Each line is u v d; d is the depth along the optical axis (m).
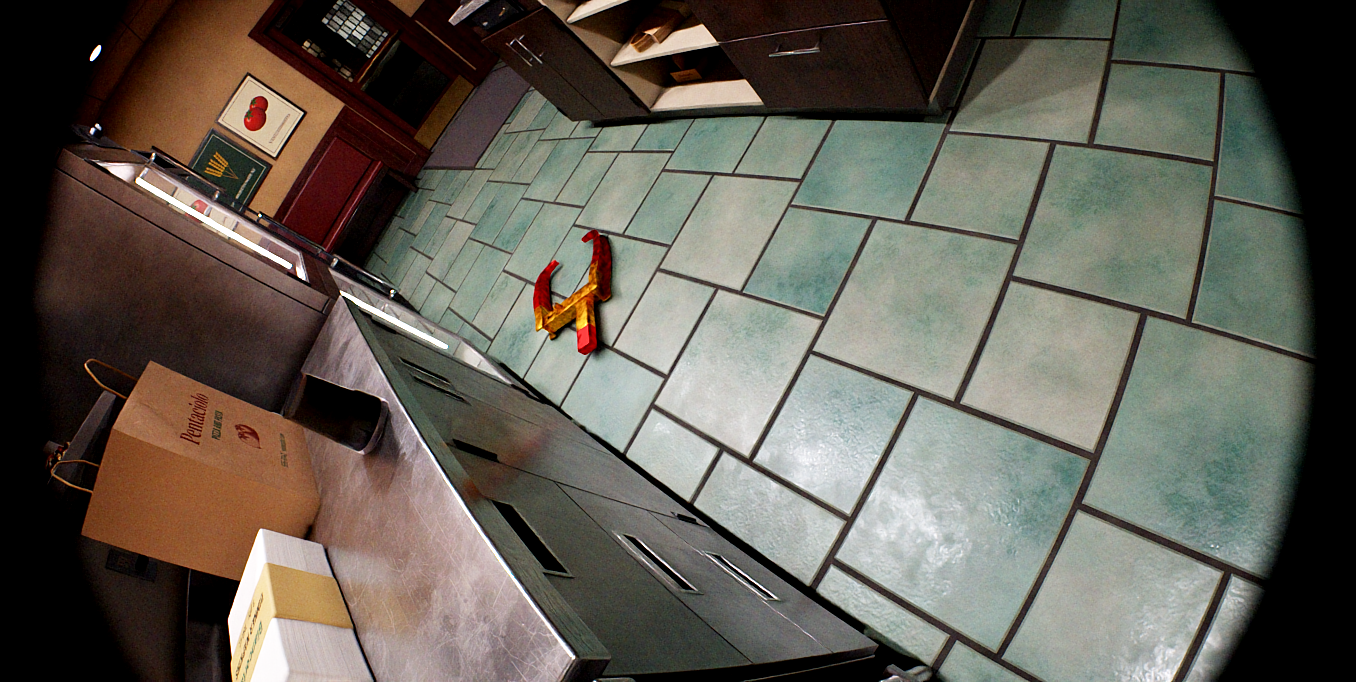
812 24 1.282
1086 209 1.050
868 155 1.542
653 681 0.404
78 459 0.633
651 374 1.714
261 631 0.454
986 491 0.970
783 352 1.437
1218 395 0.738
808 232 1.563
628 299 1.957
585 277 2.201
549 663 0.335
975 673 0.825
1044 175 1.155
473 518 0.461
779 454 1.310
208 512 0.620
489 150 3.852
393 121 4.846
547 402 1.993
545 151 3.110
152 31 3.082
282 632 0.434
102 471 0.506
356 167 4.644
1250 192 0.795
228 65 3.642
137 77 3.144
